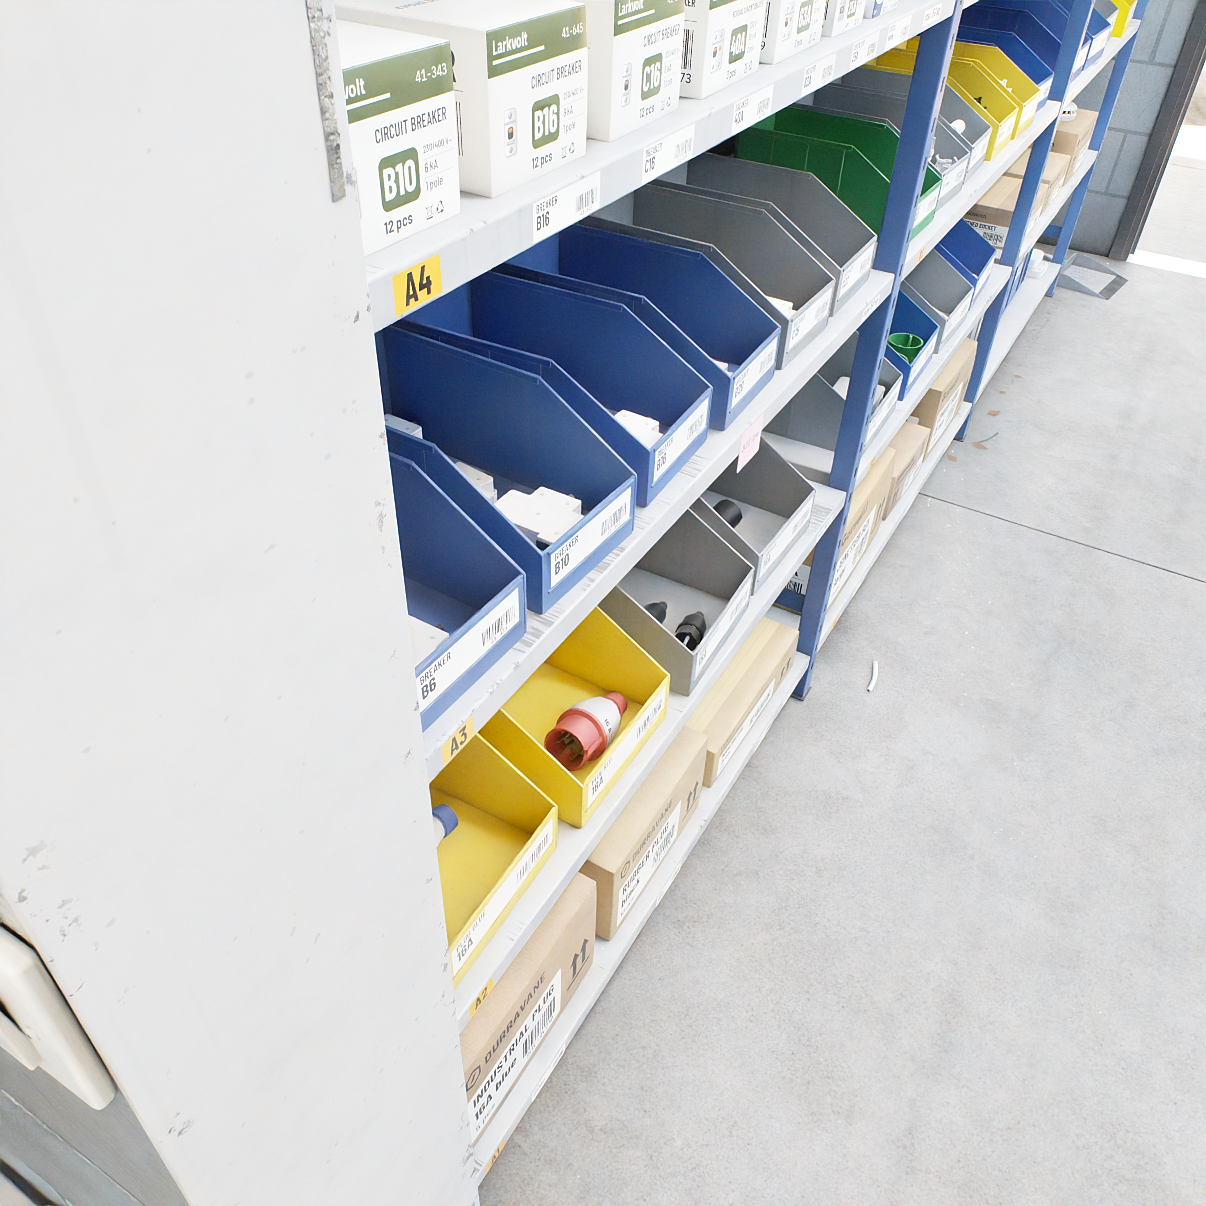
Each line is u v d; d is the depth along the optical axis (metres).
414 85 0.518
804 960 1.596
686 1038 1.493
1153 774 1.916
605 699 1.245
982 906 1.681
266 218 0.249
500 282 1.106
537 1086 1.319
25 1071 0.440
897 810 1.831
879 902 1.681
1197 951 1.629
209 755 0.300
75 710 0.250
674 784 1.489
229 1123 0.383
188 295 0.237
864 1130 1.399
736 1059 1.471
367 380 0.303
